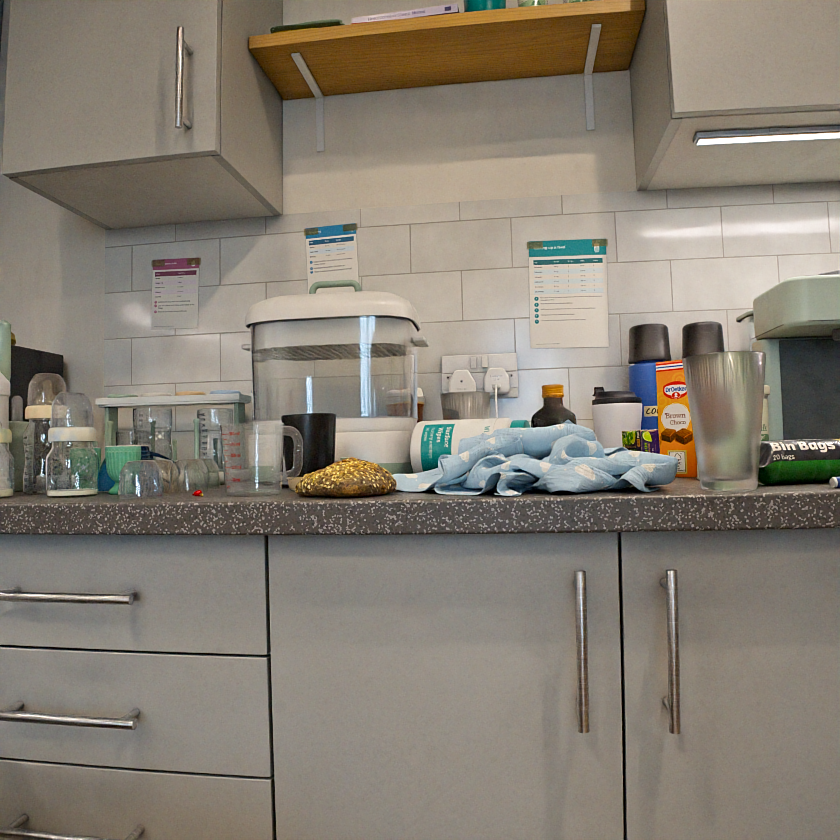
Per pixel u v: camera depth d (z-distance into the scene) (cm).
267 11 135.6
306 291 141.0
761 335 109.3
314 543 80.0
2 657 84.8
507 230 136.0
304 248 141.4
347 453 108.2
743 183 129.4
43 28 116.0
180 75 107.4
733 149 113.9
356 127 142.1
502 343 135.2
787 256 128.7
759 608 73.2
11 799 84.0
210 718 80.8
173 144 111.6
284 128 144.2
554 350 133.8
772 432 107.8
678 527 71.1
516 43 125.2
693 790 73.3
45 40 115.8
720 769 73.0
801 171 123.3
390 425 109.5
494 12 118.6
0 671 84.8
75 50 114.9
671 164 120.2
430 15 123.6
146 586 82.6
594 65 133.0
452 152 139.2
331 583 79.6
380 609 78.7
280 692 79.8
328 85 138.7
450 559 77.9
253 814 79.7
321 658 79.4
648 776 74.0
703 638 73.9
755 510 70.1
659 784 73.8
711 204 131.0
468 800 76.5
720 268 130.3
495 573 77.1
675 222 131.7
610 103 135.3
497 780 76.1
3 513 81.4
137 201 131.6
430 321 137.3
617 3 115.8
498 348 135.3
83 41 114.8
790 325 98.7
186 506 78.3
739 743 72.9
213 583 81.5
